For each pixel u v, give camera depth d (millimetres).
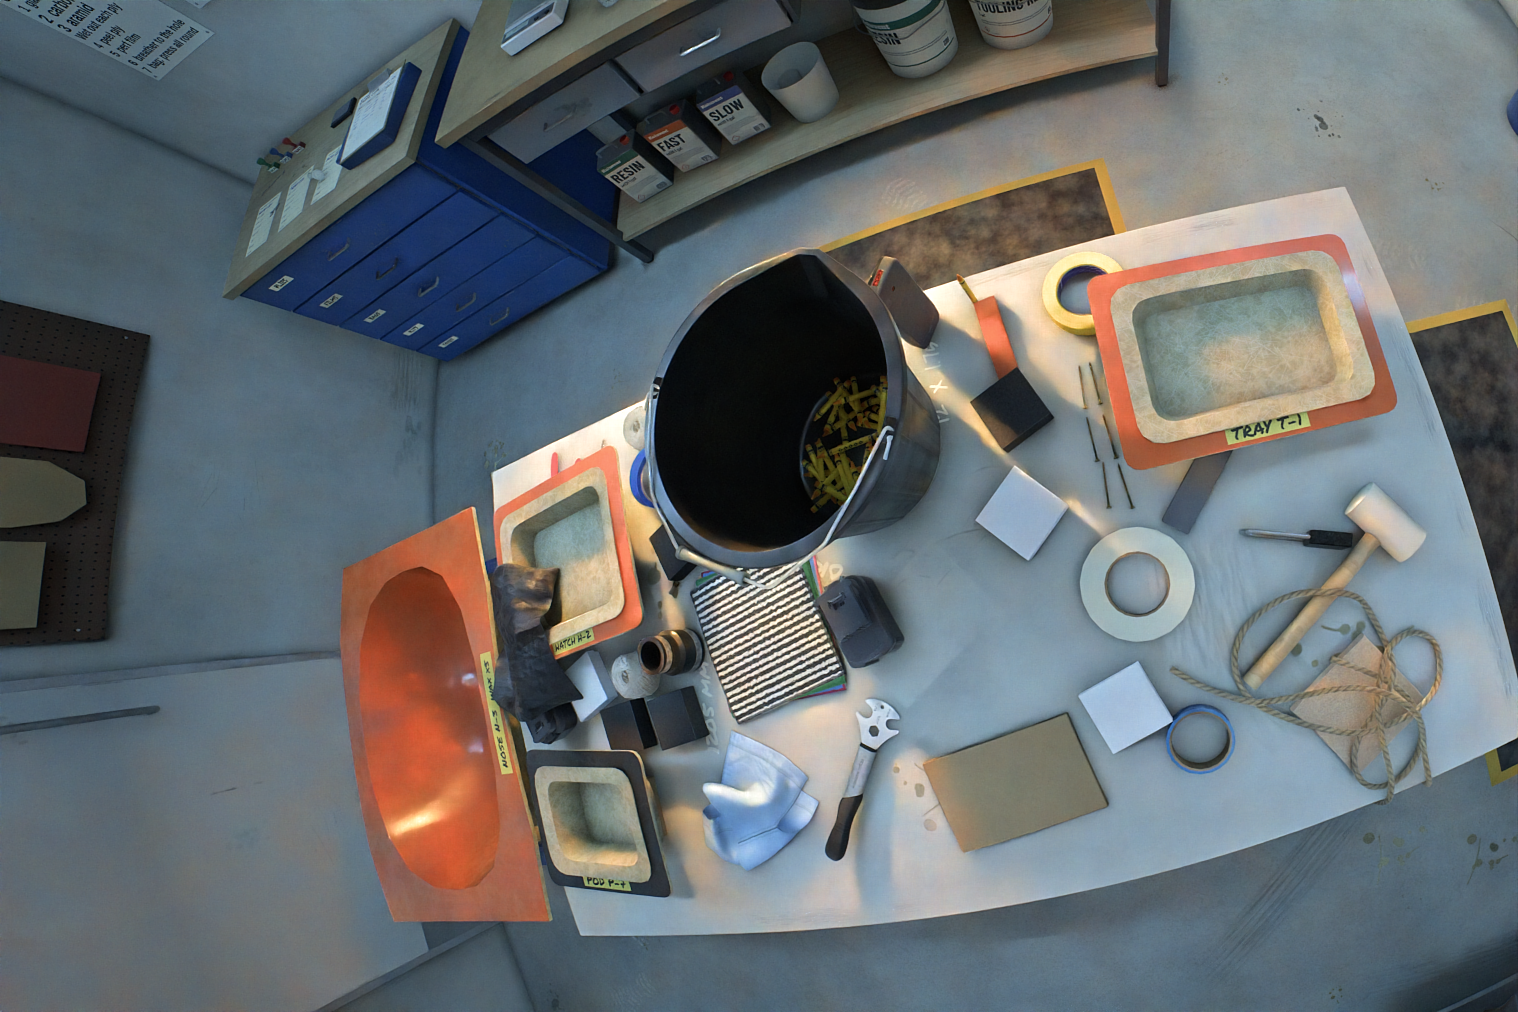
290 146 867
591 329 1701
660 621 723
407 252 1084
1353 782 723
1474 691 747
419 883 607
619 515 675
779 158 1634
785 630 725
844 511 500
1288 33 1977
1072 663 741
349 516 1189
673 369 529
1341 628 758
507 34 864
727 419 621
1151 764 721
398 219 980
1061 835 700
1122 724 705
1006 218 1788
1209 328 781
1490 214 1863
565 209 1321
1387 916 1464
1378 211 1843
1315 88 1929
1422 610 765
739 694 706
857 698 721
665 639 657
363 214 897
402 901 593
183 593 668
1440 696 745
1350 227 858
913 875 680
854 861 679
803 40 1727
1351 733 704
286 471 991
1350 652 737
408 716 746
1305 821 712
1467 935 1450
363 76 903
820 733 710
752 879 662
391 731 703
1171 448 726
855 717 716
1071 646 745
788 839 667
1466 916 1463
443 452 1591
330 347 1175
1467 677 750
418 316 1307
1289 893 1476
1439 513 788
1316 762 727
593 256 1610
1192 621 755
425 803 708
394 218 969
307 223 815
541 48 905
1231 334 781
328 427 1150
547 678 624
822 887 668
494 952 1191
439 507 1551
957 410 792
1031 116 1871
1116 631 737
